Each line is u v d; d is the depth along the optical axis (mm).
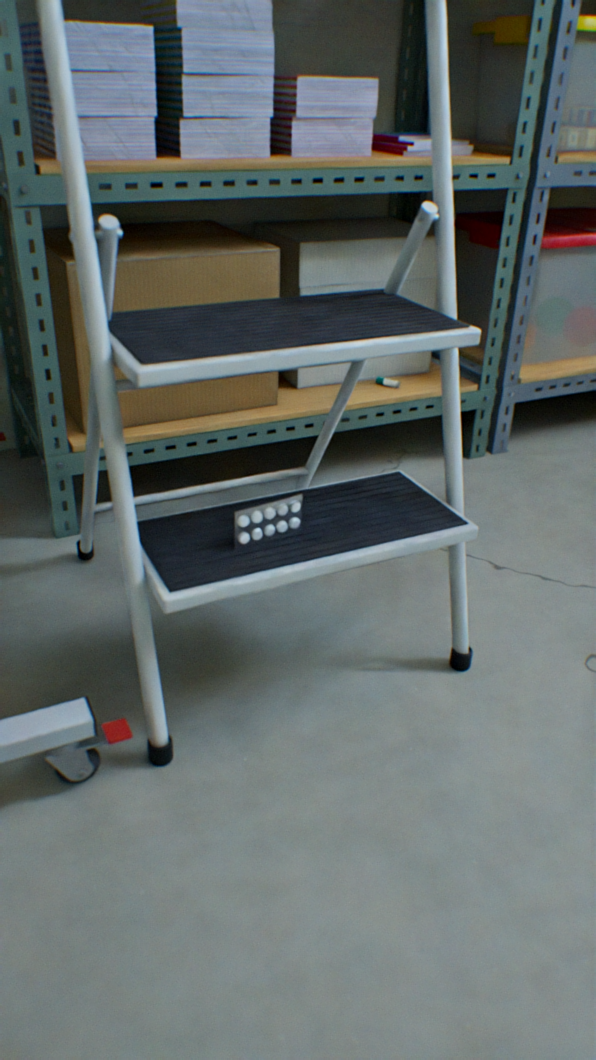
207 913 780
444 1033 688
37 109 1274
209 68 1217
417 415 1605
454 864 836
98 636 1155
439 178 941
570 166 1496
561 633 1190
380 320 927
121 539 869
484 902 798
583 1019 701
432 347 899
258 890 803
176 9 1170
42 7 735
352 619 1207
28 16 1386
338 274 1511
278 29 1567
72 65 1139
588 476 1665
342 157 1350
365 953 749
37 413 1304
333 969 734
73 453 1330
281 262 1544
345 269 1512
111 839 852
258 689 1065
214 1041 677
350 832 868
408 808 898
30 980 719
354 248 1500
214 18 1197
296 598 1251
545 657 1139
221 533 956
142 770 937
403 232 1575
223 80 1237
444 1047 678
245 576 882
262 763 951
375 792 917
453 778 938
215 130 1268
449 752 974
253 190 1262
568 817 893
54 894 794
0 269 1546
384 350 873
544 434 1856
